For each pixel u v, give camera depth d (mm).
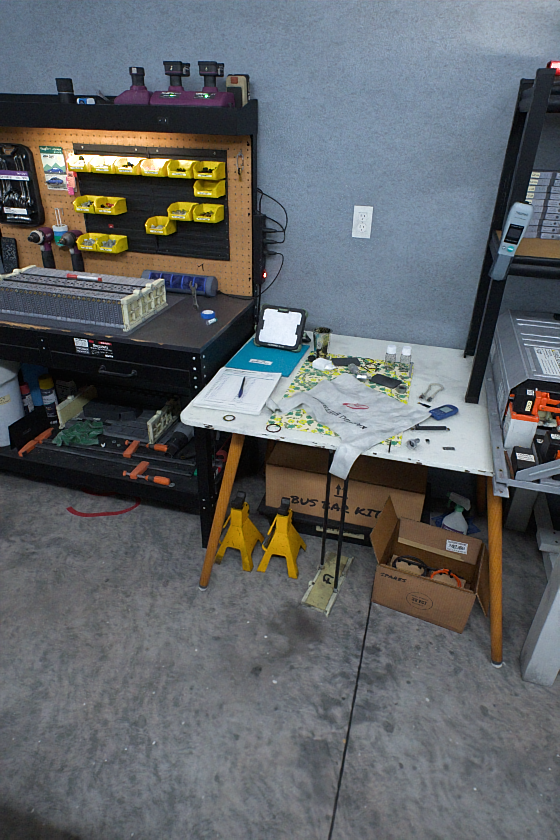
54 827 1326
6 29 2017
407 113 1800
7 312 1964
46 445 2306
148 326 1896
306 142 1927
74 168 2041
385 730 1556
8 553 2133
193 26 1846
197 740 1518
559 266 1472
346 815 1365
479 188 1850
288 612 1914
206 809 1369
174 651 1766
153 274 2214
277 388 1783
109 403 2568
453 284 2027
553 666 1637
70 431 2406
